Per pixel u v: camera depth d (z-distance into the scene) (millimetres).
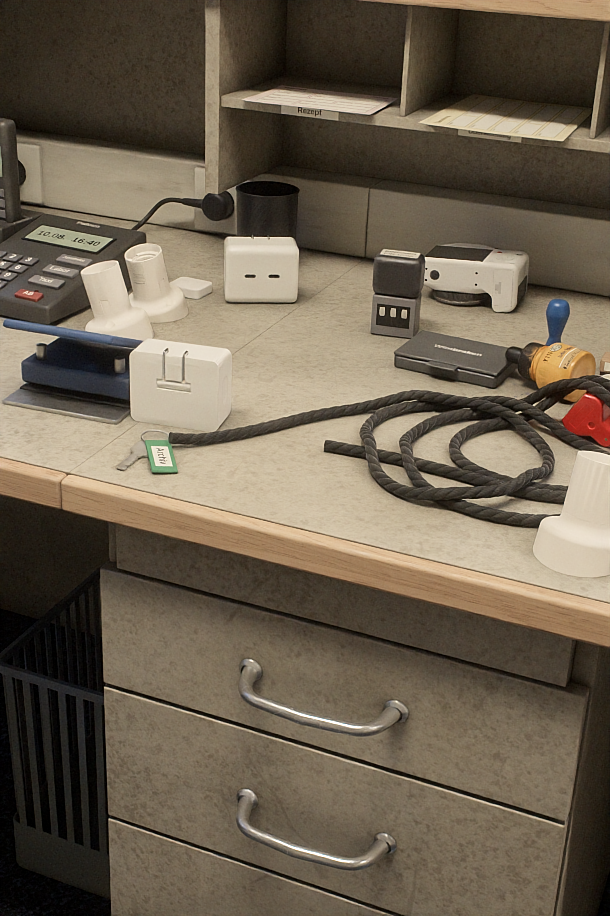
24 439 1097
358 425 1152
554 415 1191
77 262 1405
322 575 966
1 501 2105
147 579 1065
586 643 944
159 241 1656
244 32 1495
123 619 1090
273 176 1627
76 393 1177
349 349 1327
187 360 1102
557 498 1024
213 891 1177
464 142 1570
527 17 1484
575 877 1164
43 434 1107
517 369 1294
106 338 1102
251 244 1423
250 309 1428
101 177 1727
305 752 1067
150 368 1114
